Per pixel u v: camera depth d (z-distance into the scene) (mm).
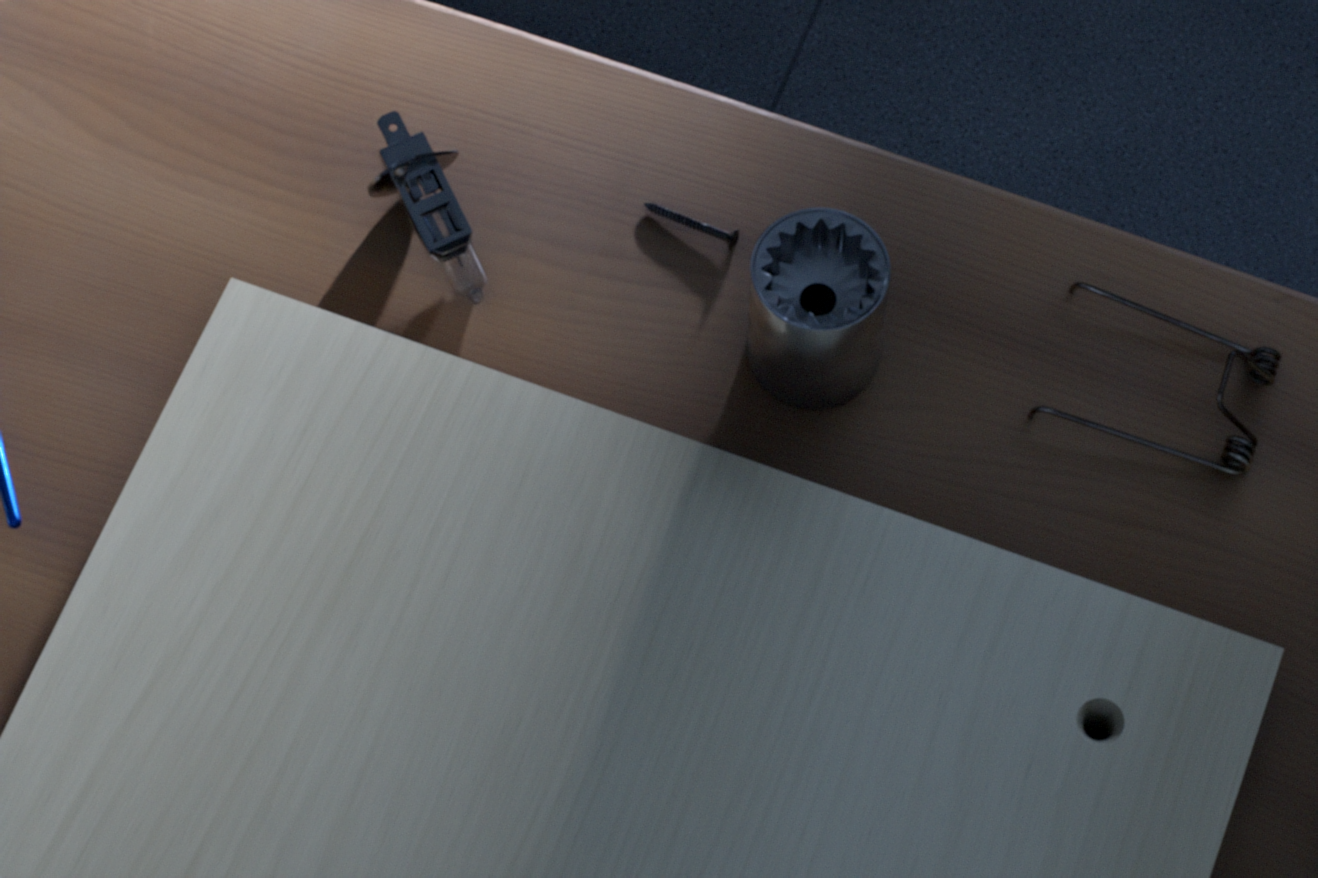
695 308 648
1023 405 636
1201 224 1622
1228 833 592
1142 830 574
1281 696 605
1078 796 578
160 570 602
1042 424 634
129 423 637
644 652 593
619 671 591
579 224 658
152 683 591
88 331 648
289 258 655
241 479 611
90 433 636
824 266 622
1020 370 640
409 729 586
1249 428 633
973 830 575
